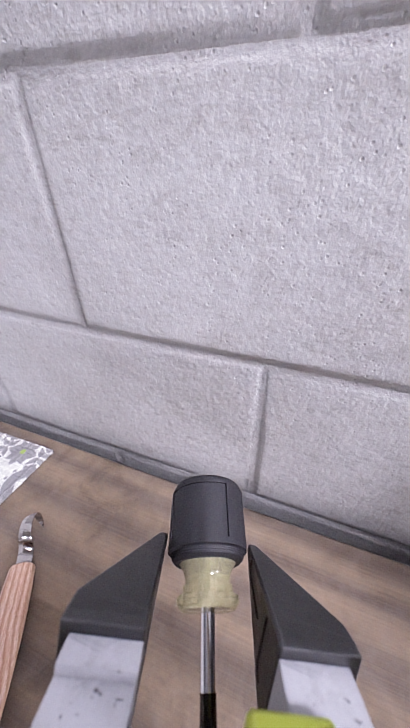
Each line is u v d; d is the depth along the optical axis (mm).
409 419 237
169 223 221
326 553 310
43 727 70
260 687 100
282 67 154
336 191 174
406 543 317
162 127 189
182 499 148
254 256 212
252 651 247
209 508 141
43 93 203
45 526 332
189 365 292
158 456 401
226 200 198
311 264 201
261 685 99
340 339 222
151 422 365
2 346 393
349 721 77
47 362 376
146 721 216
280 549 313
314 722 72
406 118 148
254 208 195
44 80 199
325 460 294
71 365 361
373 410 244
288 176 179
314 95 156
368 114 152
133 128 195
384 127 153
